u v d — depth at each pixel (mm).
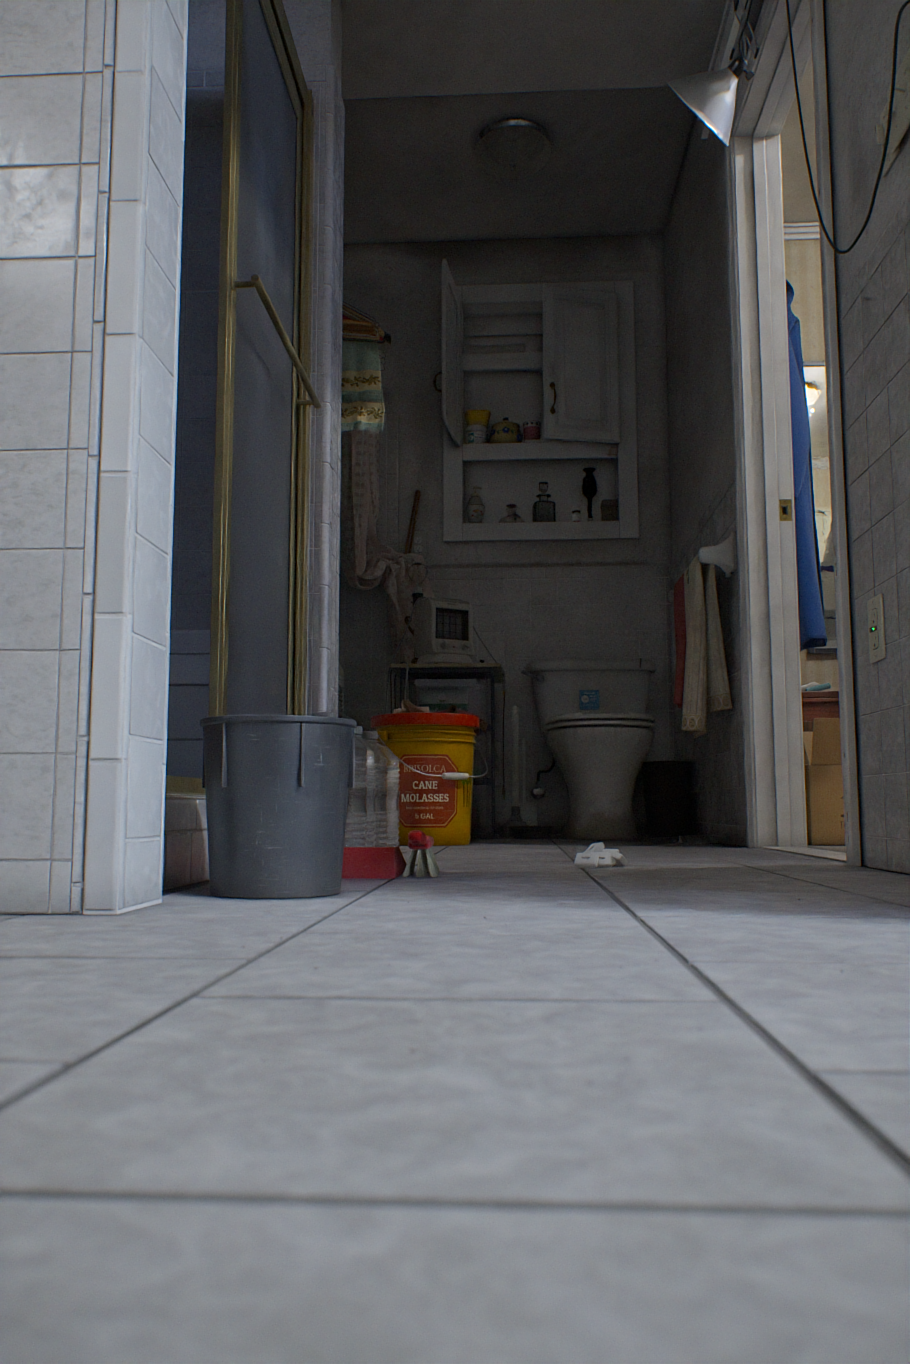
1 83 1190
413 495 4409
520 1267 251
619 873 1736
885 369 1798
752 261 2950
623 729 3389
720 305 3261
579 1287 240
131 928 956
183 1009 573
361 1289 239
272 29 2277
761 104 2854
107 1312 229
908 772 1712
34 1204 290
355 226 4415
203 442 2573
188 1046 484
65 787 1095
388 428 4439
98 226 1163
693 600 3094
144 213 1170
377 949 812
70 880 1084
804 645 3310
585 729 3399
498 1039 498
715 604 3081
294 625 2463
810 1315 227
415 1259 255
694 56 3063
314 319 2592
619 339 4412
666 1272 248
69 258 1164
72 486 1131
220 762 1285
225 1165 323
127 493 1127
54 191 1172
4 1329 221
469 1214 283
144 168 1174
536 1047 481
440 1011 566
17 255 1166
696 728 3046
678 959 773
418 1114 377
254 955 786
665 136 3825
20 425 1143
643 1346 214
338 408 2698
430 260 4522
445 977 678
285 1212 285
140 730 1145
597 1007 577
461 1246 263
